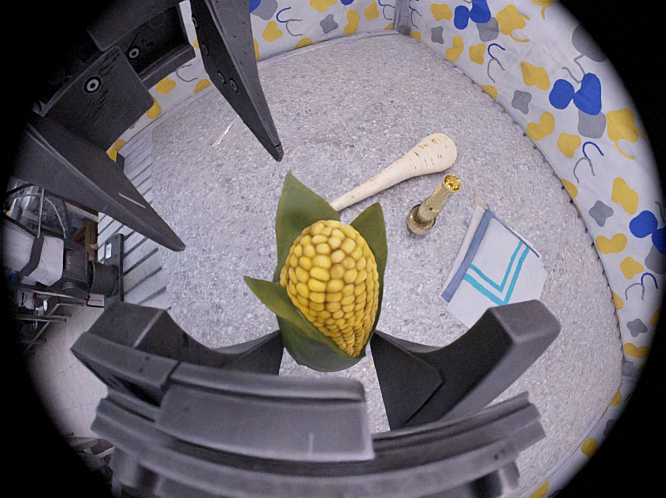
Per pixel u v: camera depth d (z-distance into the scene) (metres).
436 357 0.057
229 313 0.281
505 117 0.357
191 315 0.282
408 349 0.079
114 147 0.392
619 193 0.182
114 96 0.053
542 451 0.177
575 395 0.198
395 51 0.426
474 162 0.325
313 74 0.403
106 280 0.266
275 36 0.392
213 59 0.066
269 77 0.411
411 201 0.310
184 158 0.360
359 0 0.357
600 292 0.244
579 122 0.210
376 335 0.123
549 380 0.219
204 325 0.278
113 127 0.066
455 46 0.370
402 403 0.077
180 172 0.352
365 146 0.339
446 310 0.268
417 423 0.063
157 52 0.063
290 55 0.442
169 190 0.343
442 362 0.054
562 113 0.237
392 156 0.332
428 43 0.434
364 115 0.359
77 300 1.137
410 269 0.286
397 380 0.085
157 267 0.308
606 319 0.227
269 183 0.330
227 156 0.351
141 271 0.307
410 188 0.316
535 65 0.228
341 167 0.330
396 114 0.358
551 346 0.235
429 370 0.059
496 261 0.268
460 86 0.384
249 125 0.096
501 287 0.258
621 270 0.210
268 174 0.334
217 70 0.072
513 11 0.179
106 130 0.063
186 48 0.070
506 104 0.356
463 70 0.404
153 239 0.072
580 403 0.190
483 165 0.324
